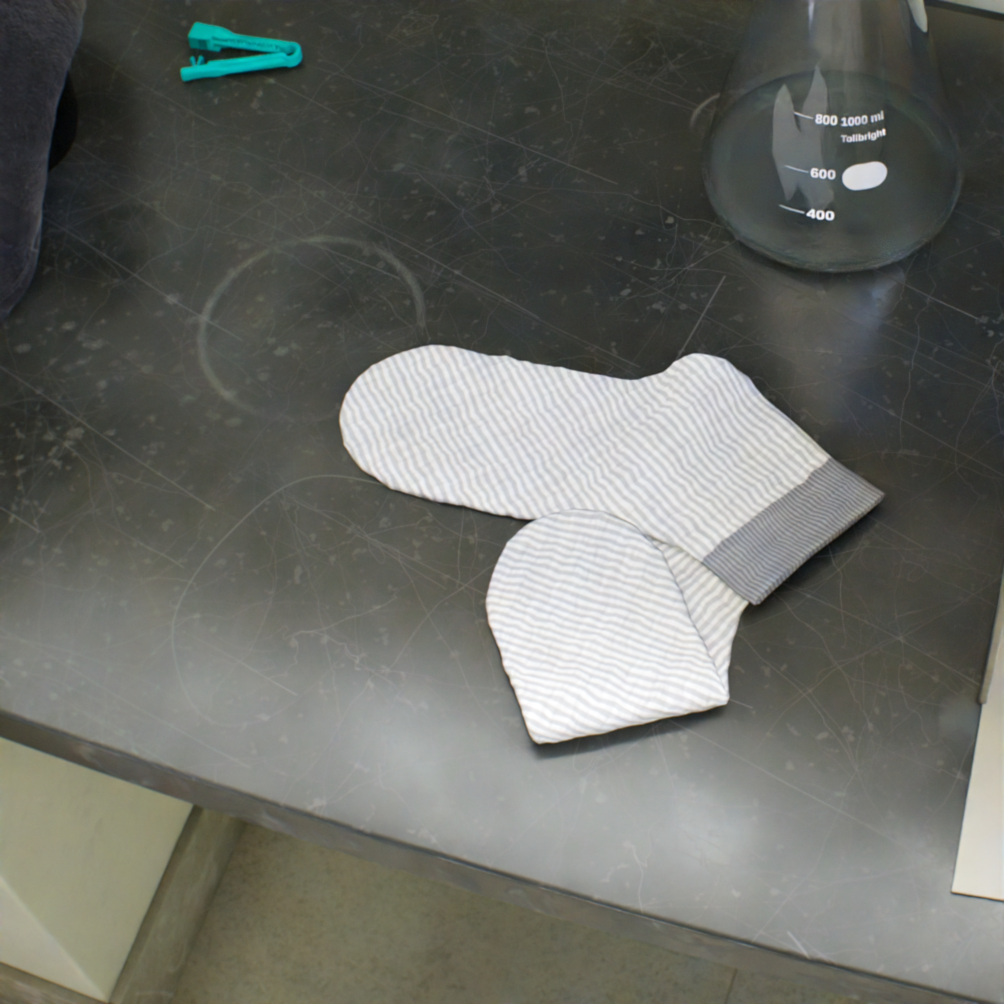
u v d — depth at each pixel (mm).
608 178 1031
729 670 870
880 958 792
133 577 901
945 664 869
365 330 979
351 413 945
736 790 837
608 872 817
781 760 845
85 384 964
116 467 936
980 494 918
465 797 837
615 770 844
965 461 928
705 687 849
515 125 1054
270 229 1018
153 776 858
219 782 842
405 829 829
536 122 1055
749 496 910
